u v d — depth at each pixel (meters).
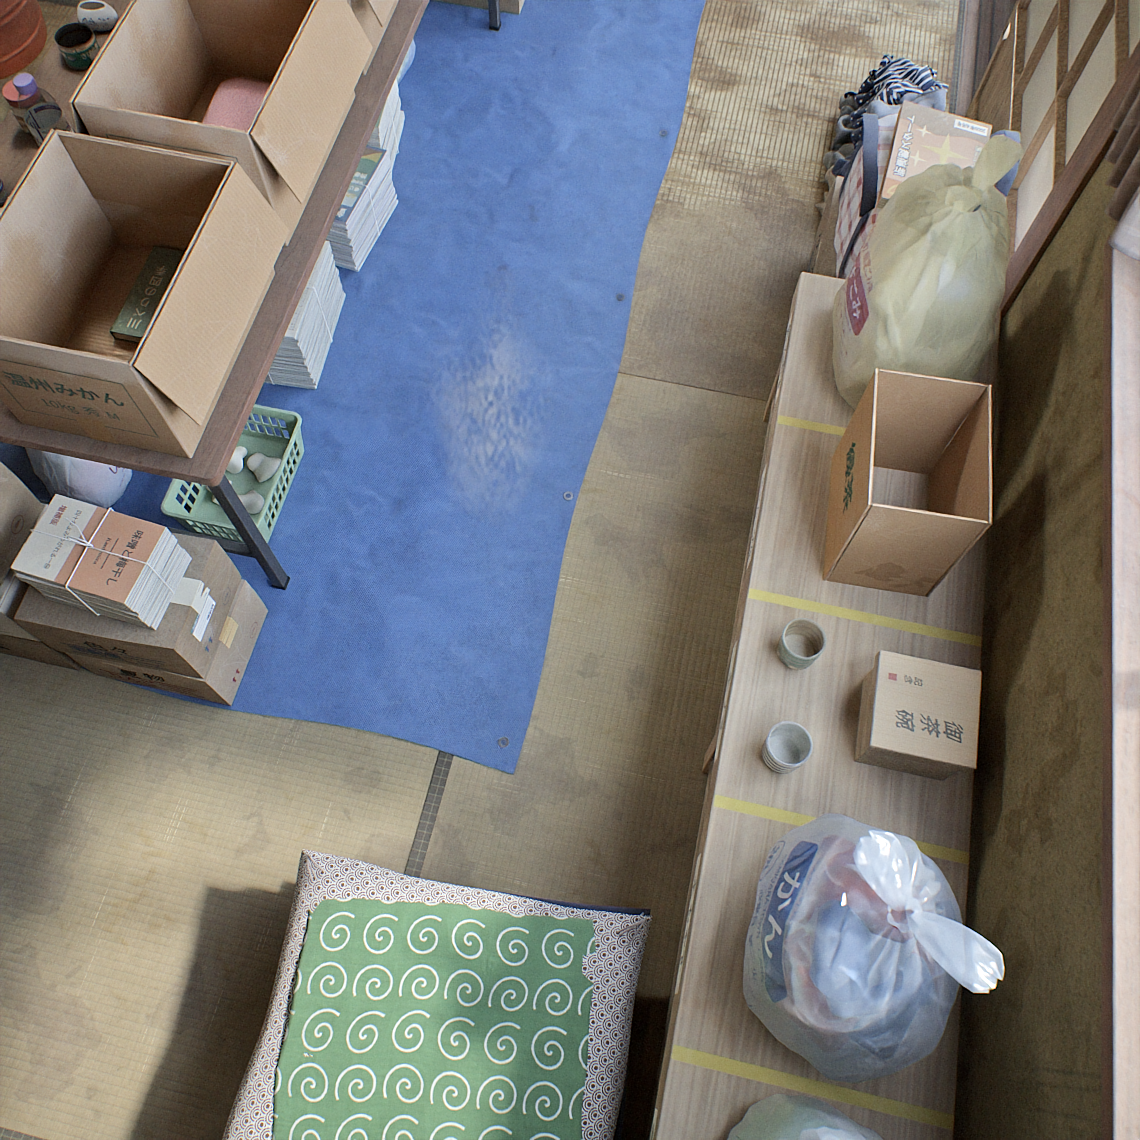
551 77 2.827
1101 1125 0.929
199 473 1.639
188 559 1.802
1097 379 1.434
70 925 1.866
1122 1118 0.911
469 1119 1.479
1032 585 1.515
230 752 2.007
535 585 2.163
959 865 1.488
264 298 1.793
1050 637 1.408
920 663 1.497
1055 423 1.562
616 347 2.433
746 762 1.552
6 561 1.782
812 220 2.612
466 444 2.313
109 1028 1.793
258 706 2.045
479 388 2.377
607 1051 1.527
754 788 1.535
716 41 2.900
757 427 2.341
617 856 1.925
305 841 1.934
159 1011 1.805
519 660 2.089
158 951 1.848
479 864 1.917
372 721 2.032
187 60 1.930
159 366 1.456
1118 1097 0.918
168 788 1.975
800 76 2.840
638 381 2.394
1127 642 1.108
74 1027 1.793
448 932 1.591
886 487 1.761
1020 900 1.324
